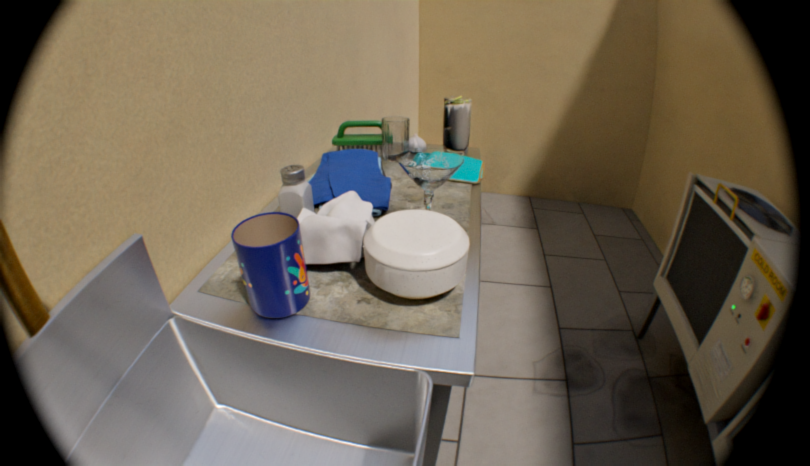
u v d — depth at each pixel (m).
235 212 0.591
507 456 0.983
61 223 0.247
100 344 0.283
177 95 0.405
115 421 0.280
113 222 0.326
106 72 0.273
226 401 0.500
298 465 0.426
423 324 0.416
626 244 2.077
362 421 0.431
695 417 0.921
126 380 0.314
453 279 0.433
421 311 0.436
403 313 0.433
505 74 2.293
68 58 0.212
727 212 0.788
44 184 0.218
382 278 0.431
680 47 1.546
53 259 0.236
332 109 0.977
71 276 0.262
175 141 0.420
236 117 0.555
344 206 0.545
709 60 1.249
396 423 0.418
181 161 0.439
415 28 2.120
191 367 0.446
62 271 0.249
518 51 2.192
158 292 0.389
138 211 0.368
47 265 0.228
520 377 1.277
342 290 0.470
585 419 1.063
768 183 0.884
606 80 2.126
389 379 0.373
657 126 2.046
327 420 0.449
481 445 1.032
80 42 0.220
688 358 0.865
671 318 1.045
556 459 0.941
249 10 0.515
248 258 0.379
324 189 0.689
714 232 0.851
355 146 0.935
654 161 2.125
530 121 2.414
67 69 0.215
